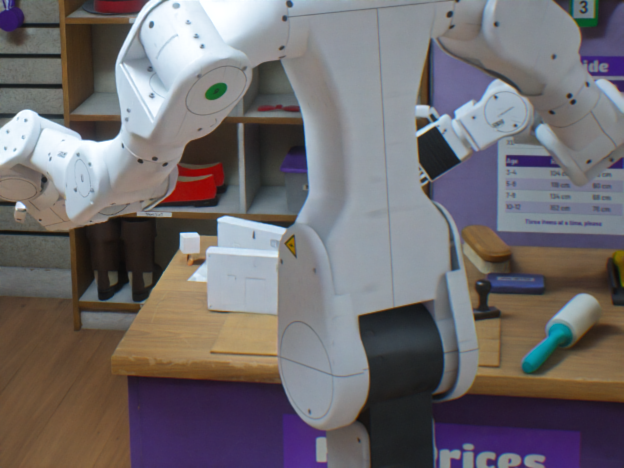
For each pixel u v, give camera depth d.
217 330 2.683
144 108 2.081
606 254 2.969
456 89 3.917
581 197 3.898
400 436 2.159
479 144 2.647
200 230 5.463
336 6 2.076
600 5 3.795
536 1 2.181
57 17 5.416
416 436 2.170
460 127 2.658
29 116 2.500
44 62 5.460
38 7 5.424
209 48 2.017
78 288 5.281
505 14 2.162
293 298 2.153
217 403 2.595
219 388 2.589
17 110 5.519
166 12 2.063
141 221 5.310
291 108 5.039
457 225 3.986
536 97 2.261
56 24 5.435
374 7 2.098
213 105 2.059
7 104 5.524
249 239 2.888
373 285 2.120
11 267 5.643
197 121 2.070
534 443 2.482
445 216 2.178
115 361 2.597
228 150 5.381
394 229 2.129
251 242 2.886
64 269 5.597
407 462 2.169
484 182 3.948
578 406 2.454
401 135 2.125
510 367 2.477
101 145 2.251
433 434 2.189
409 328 2.144
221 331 2.667
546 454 2.482
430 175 2.720
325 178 2.144
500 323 2.657
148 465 2.647
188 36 2.032
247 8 2.047
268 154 5.351
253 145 5.216
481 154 3.935
